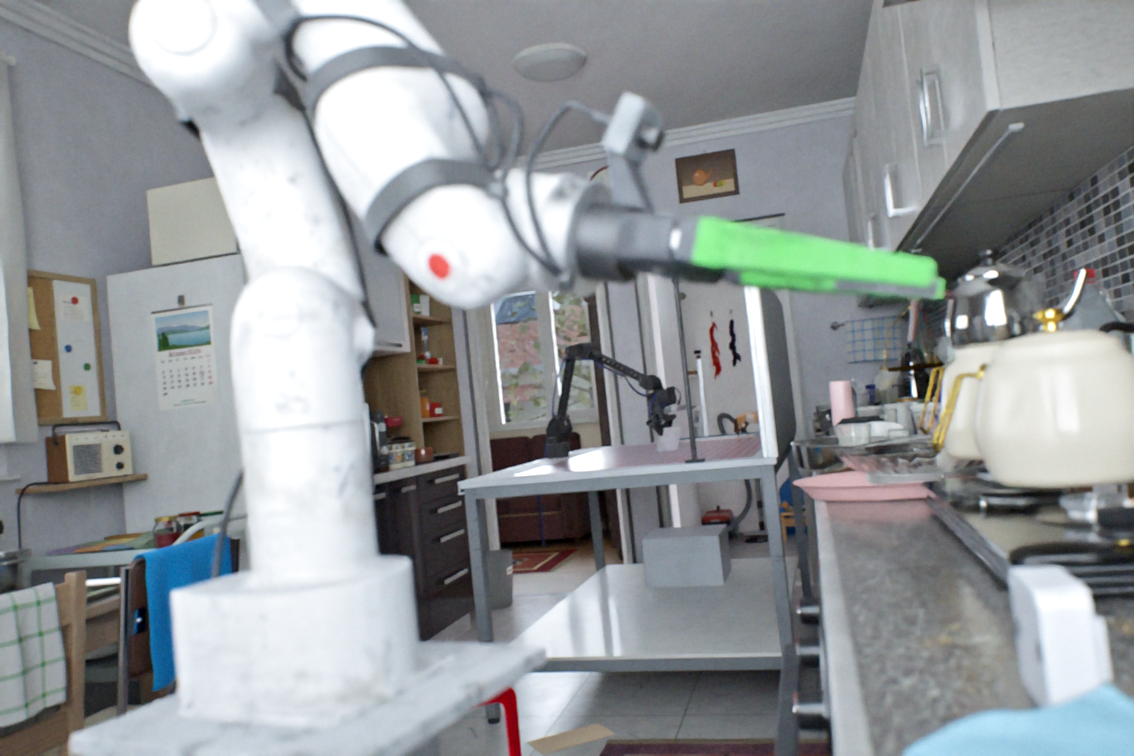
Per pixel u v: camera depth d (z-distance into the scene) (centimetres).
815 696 74.1
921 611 72.4
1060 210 218.9
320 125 56.2
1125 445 79.0
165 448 306.9
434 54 59.0
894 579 84.8
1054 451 80.4
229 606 55.0
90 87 322.6
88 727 212.0
